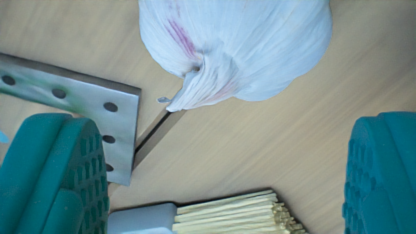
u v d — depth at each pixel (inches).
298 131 9.39
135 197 11.65
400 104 8.55
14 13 8.79
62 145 3.66
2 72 9.53
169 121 9.95
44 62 9.42
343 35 7.89
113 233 11.67
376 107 8.69
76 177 3.56
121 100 9.44
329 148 9.53
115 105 9.77
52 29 8.87
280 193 10.63
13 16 8.84
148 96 9.51
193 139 10.04
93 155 4.13
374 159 3.50
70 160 3.55
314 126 9.24
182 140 10.12
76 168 3.68
